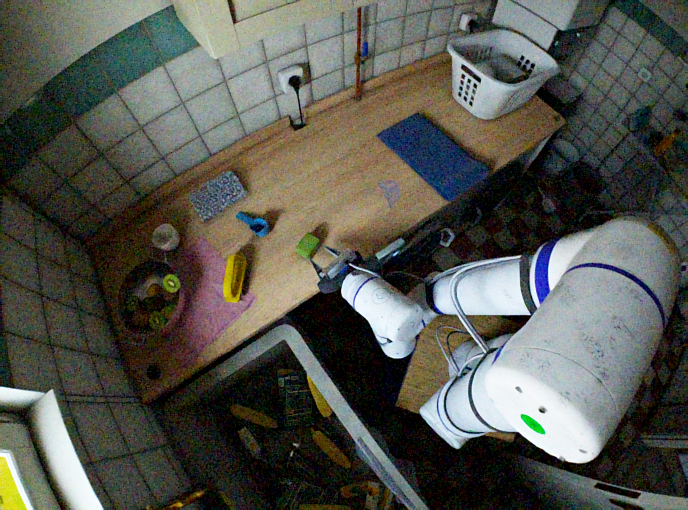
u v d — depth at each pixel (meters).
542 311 0.262
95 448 0.481
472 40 1.092
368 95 1.236
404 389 0.974
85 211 0.844
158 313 0.836
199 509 0.657
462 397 0.491
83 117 0.621
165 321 0.838
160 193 1.007
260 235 0.949
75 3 0.376
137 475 0.548
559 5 0.897
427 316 0.780
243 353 0.877
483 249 1.946
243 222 0.999
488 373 0.260
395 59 1.194
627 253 0.235
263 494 0.911
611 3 1.090
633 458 1.354
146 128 0.794
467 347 0.962
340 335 1.744
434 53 1.288
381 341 0.768
